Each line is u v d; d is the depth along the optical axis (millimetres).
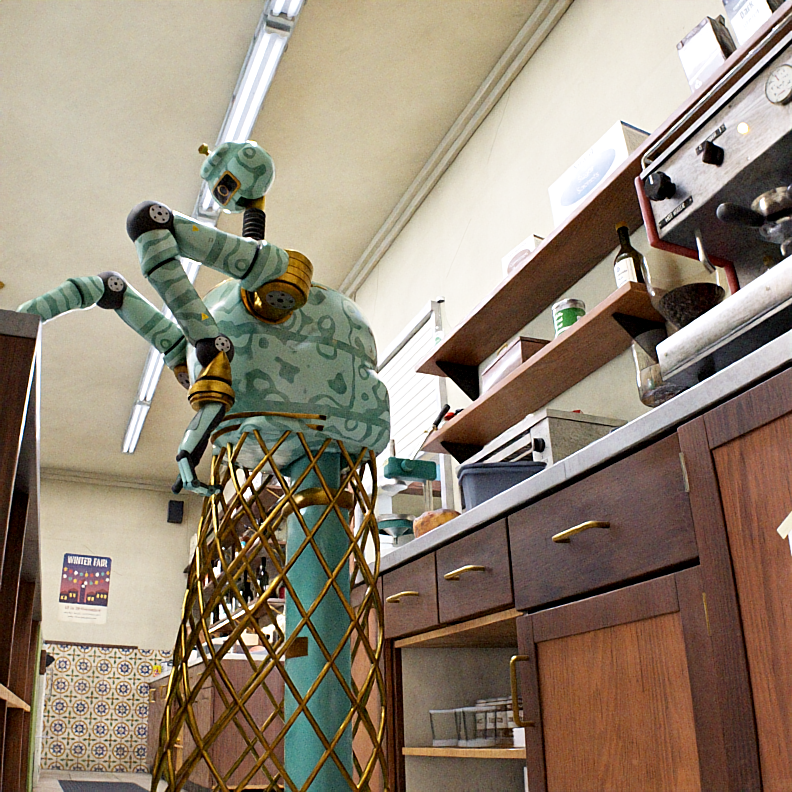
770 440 948
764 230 1221
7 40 2842
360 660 2132
